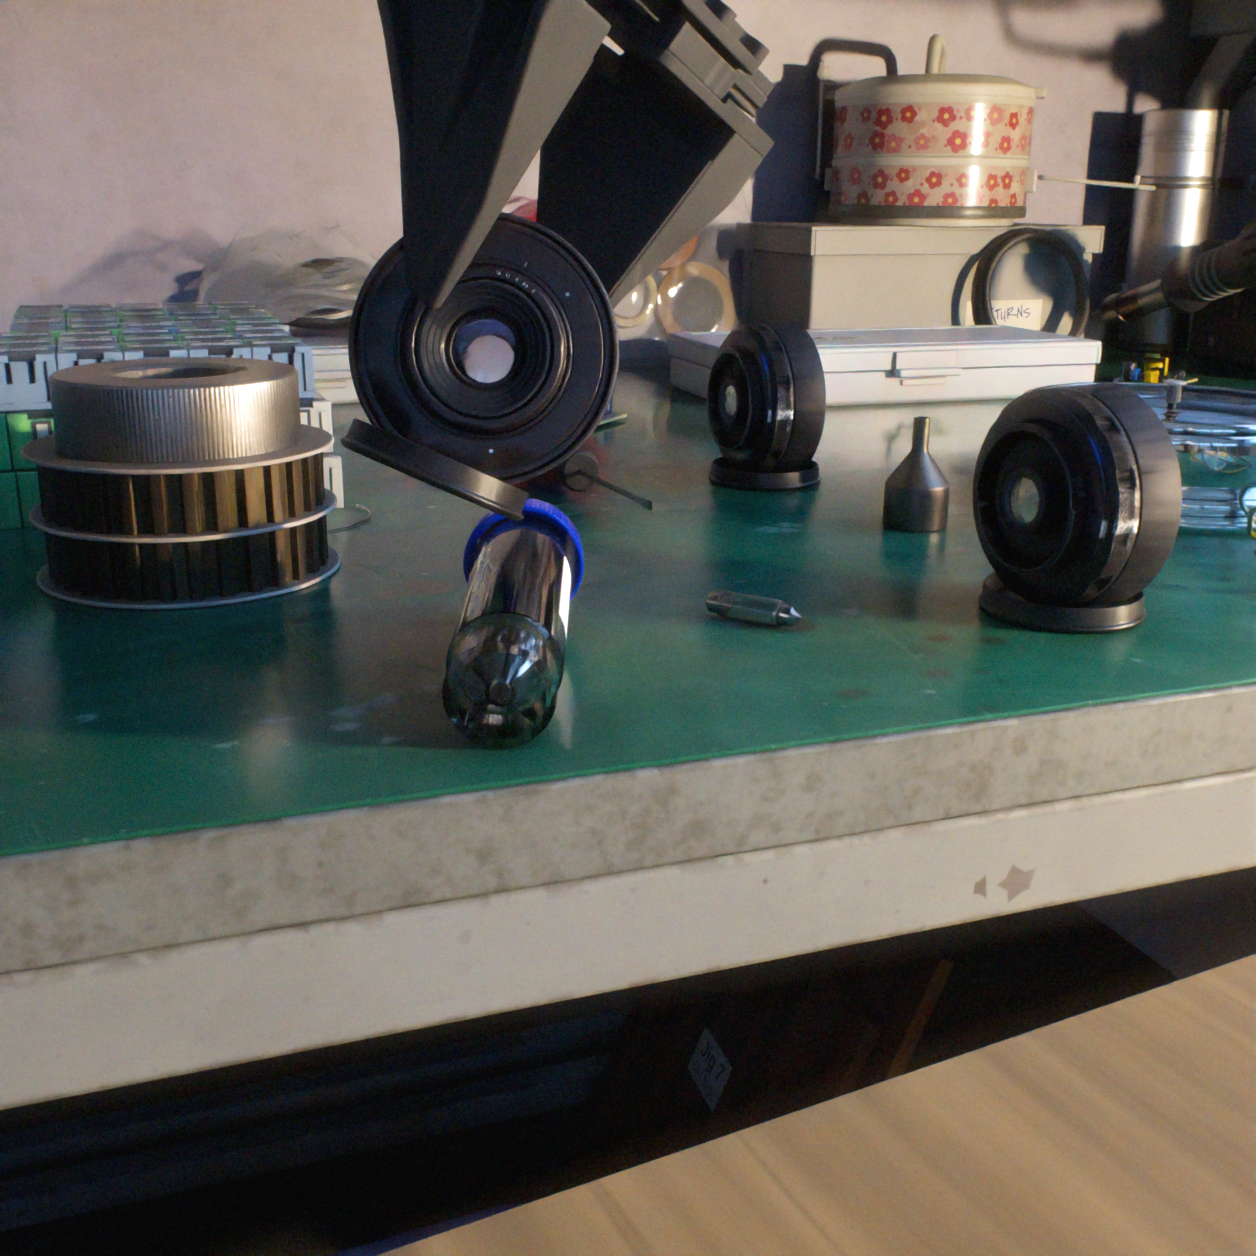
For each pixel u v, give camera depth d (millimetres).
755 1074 1029
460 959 321
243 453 445
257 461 439
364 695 366
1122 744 372
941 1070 282
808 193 1116
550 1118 1472
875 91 998
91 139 929
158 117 939
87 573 443
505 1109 1274
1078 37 1160
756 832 339
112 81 924
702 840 334
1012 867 372
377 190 1001
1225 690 380
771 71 1077
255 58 949
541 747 333
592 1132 1237
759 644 410
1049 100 1167
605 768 322
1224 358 1052
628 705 360
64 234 940
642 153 382
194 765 321
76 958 288
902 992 921
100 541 432
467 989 324
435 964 319
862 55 1099
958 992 1156
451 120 335
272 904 300
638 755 329
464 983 323
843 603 451
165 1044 302
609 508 583
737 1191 247
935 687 375
